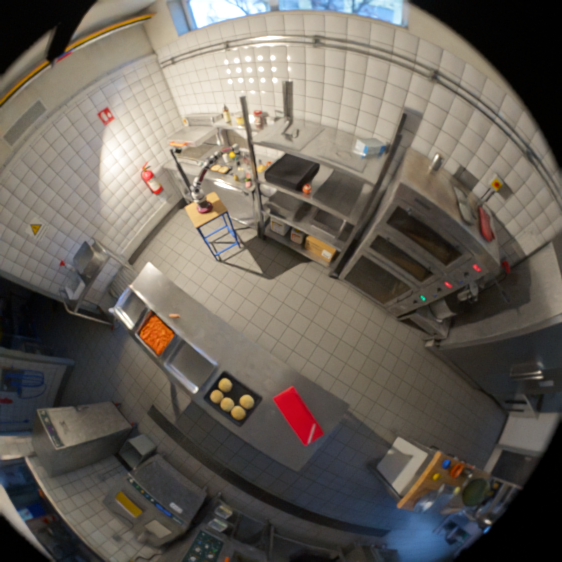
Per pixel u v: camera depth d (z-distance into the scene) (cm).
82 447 100.4
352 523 109.3
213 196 190.3
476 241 56.4
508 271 63.3
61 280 168.9
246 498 149.0
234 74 99.3
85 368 228.3
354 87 69.5
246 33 53.3
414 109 55.8
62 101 54.0
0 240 73.5
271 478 156.7
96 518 57.6
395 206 87.4
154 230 272.8
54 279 158.6
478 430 105.5
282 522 128.6
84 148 112.7
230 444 177.0
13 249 92.9
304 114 114.9
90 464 122.3
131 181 190.5
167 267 258.8
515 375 48.8
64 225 143.0
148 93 121.2
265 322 216.5
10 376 106.1
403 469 96.9
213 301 232.9
